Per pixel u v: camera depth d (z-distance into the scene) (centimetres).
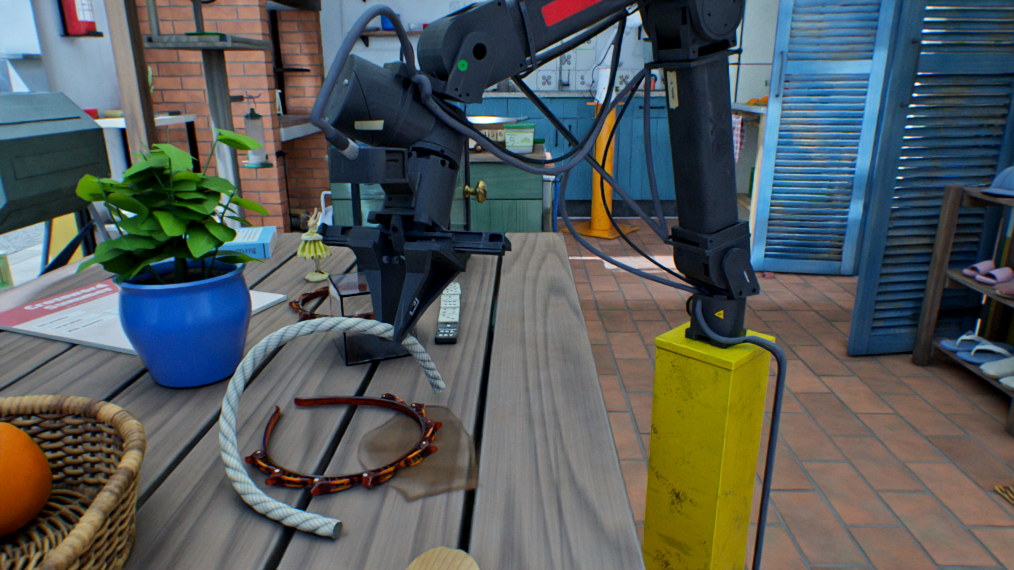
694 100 67.0
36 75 281.1
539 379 64.9
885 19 314.8
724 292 76.0
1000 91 229.0
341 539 42.7
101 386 64.1
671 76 68.6
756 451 85.2
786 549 151.3
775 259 358.3
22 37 276.6
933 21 219.4
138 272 61.3
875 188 234.5
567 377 65.3
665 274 361.6
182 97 360.1
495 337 75.5
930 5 216.1
